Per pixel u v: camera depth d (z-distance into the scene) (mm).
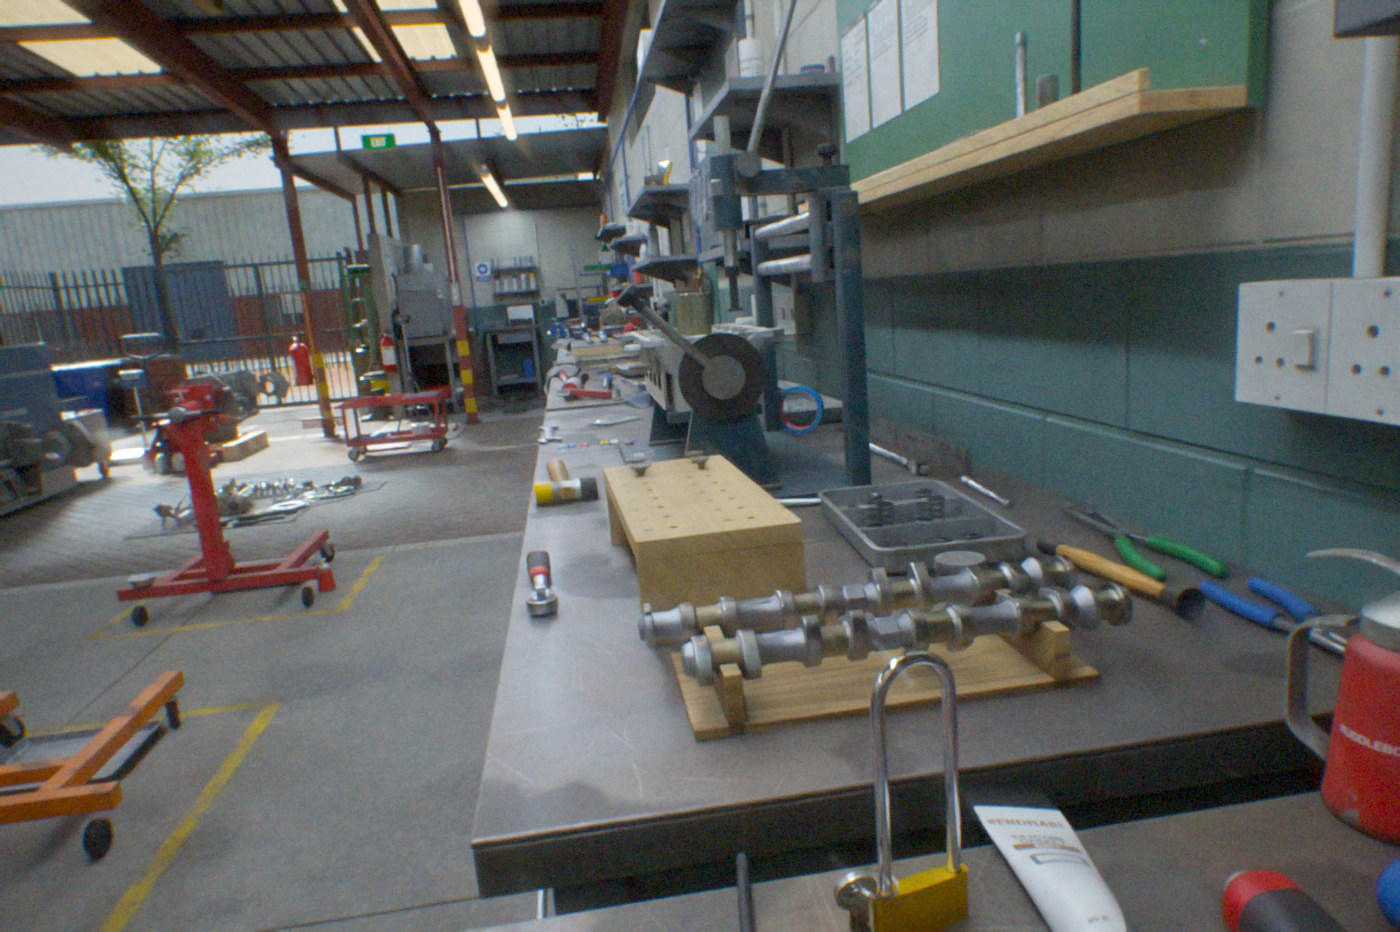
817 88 1988
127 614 4193
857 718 669
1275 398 798
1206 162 918
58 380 11646
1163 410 1028
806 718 664
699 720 669
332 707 3010
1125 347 1087
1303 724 551
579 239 13189
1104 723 633
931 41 1451
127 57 7594
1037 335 1288
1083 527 1096
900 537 1072
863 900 435
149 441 10851
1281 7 809
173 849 2259
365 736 2783
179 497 7042
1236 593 849
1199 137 925
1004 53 1231
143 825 2381
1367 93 704
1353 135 748
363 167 10424
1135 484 1095
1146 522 1082
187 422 3858
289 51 7780
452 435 9209
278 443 9730
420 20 7068
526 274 13176
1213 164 909
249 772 2618
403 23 7056
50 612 4322
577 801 590
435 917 1926
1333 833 496
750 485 1012
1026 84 1100
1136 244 1044
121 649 3733
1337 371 732
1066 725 634
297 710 3009
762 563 845
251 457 8861
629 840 570
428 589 4202
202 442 3916
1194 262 951
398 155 10040
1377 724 482
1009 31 1212
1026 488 1308
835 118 2063
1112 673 707
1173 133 962
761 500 938
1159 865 482
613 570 1080
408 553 4858
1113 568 888
